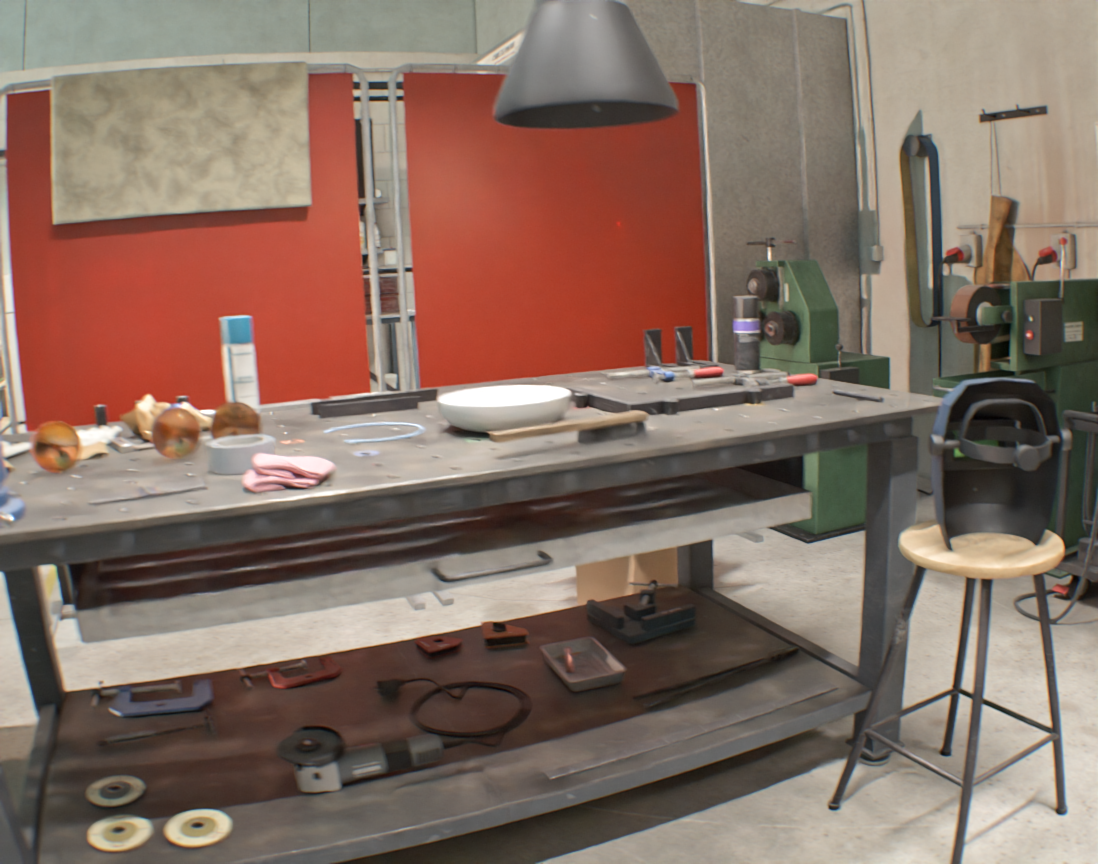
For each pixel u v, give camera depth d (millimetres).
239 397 1866
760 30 4287
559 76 1316
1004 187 3729
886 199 4450
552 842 1735
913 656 2460
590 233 3477
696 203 3646
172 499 1270
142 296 2857
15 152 2612
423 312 3257
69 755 1678
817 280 3584
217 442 1466
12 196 2630
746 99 4301
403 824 1493
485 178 3282
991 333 2889
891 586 1833
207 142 2838
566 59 1321
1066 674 2210
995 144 3733
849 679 1948
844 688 1908
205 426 1835
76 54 8023
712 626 2317
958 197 3997
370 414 1969
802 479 1748
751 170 4361
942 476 1517
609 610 2322
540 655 2200
